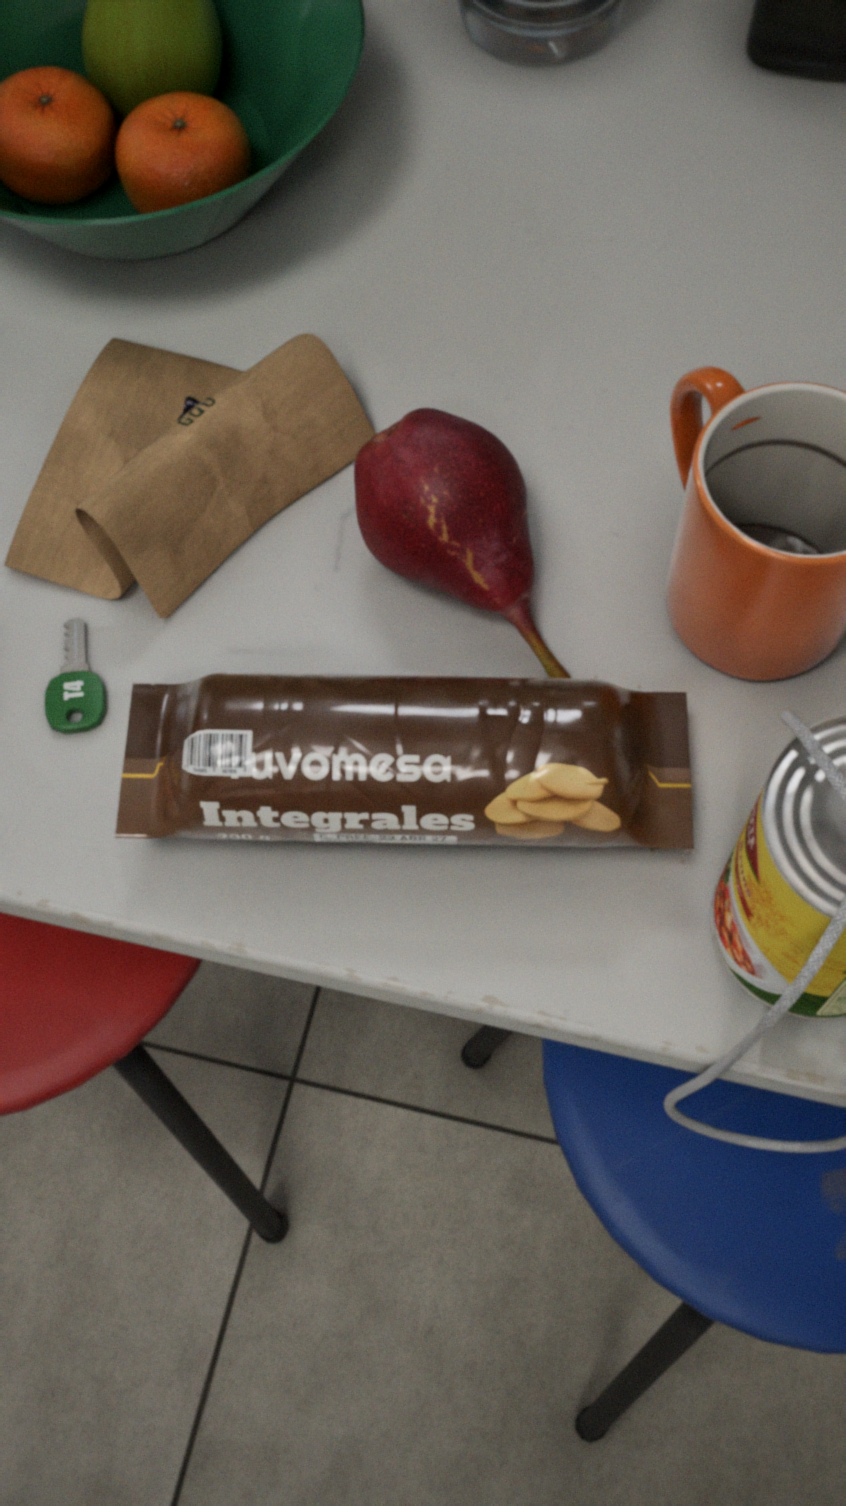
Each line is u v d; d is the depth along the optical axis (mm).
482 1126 1256
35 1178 1241
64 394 665
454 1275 1204
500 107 738
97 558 623
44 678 603
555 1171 1238
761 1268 776
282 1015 1298
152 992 845
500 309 683
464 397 661
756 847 473
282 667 604
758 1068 532
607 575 621
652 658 603
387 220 707
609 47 755
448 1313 1191
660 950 551
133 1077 877
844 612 557
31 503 623
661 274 690
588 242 699
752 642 567
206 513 604
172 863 568
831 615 552
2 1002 843
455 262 695
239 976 1313
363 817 527
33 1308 1197
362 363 670
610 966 548
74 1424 1160
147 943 569
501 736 518
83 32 693
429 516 566
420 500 565
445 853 568
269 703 525
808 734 466
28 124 667
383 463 574
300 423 620
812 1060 533
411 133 731
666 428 652
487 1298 1196
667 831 541
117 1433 1157
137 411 644
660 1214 788
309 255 698
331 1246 1215
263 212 710
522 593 587
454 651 606
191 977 860
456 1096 1265
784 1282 772
